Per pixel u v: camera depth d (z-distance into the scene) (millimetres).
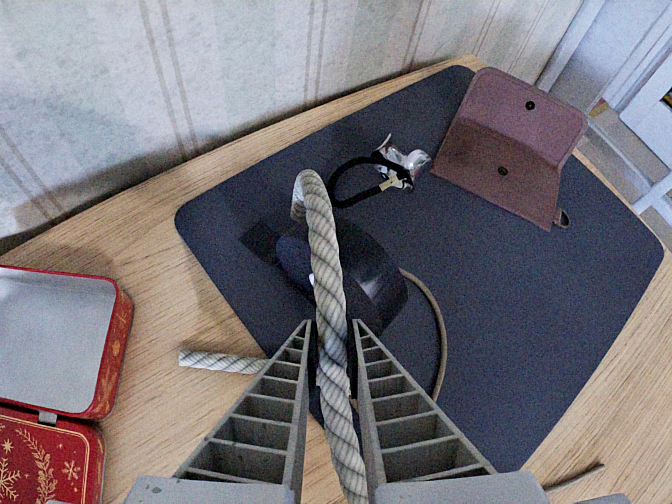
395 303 219
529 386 265
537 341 282
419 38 408
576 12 560
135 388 241
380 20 353
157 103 287
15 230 286
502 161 351
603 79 641
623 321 297
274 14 284
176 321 265
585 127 334
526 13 482
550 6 500
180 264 285
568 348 281
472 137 362
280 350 123
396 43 394
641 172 676
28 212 283
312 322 148
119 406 234
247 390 98
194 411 239
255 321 269
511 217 333
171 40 251
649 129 1526
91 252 281
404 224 318
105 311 258
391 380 104
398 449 74
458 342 276
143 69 256
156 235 293
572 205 349
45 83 216
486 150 355
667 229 1353
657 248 339
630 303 306
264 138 348
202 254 288
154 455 223
